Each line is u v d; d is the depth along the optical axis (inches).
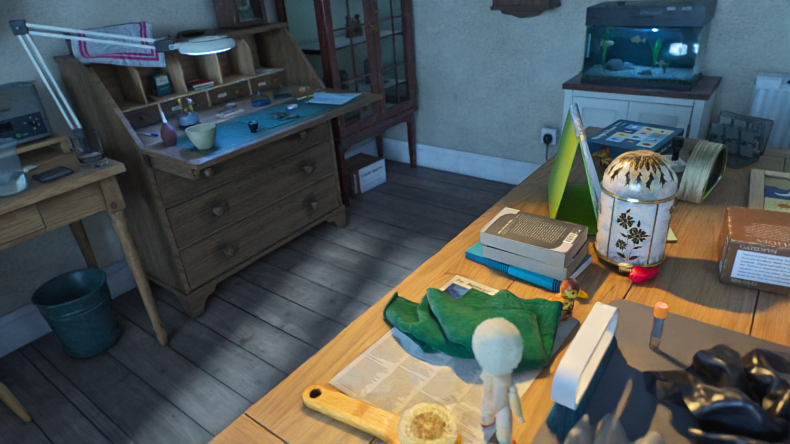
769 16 81.70
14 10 71.46
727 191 46.55
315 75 96.54
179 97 84.79
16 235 59.16
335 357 30.81
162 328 77.34
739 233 33.62
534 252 35.27
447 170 133.32
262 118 79.98
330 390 27.76
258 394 68.10
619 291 34.49
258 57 104.15
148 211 78.09
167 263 82.01
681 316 31.53
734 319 31.15
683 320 31.18
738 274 33.66
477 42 114.25
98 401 69.15
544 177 52.50
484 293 35.11
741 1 83.07
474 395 27.28
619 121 61.63
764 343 28.94
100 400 69.29
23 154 72.59
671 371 27.17
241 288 91.22
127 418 66.07
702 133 86.86
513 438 24.75
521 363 28.13
